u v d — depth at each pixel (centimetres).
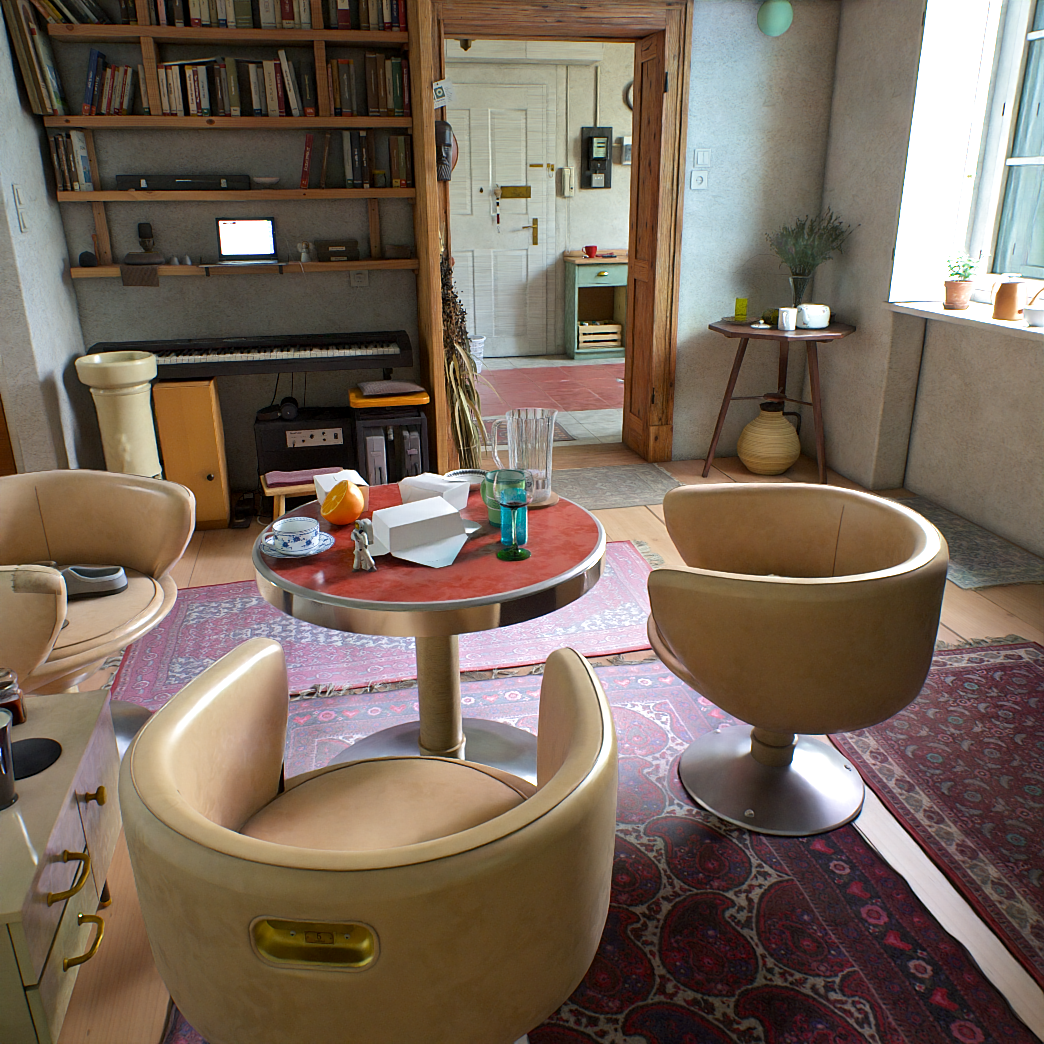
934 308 380.7
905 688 183.5
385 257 421.1
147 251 393.4
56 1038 134.8
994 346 371.7
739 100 430.8
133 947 176.5
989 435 378.8
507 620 166.0
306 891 99.0
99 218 388.3
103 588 224.9
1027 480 360.0
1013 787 219.7
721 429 448.5
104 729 174.2
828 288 456.7
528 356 787.8
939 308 380.5
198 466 379.6
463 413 427.7
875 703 180.3
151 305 406.9
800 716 179.9
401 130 404.2
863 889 188.1
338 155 402.2
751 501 229.0
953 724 245.3
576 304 750.6
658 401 472.1
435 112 402.8
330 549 186.3
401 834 142.3
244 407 430.7
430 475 210.7
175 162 389.6
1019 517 365.9
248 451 438.1
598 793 115.5
